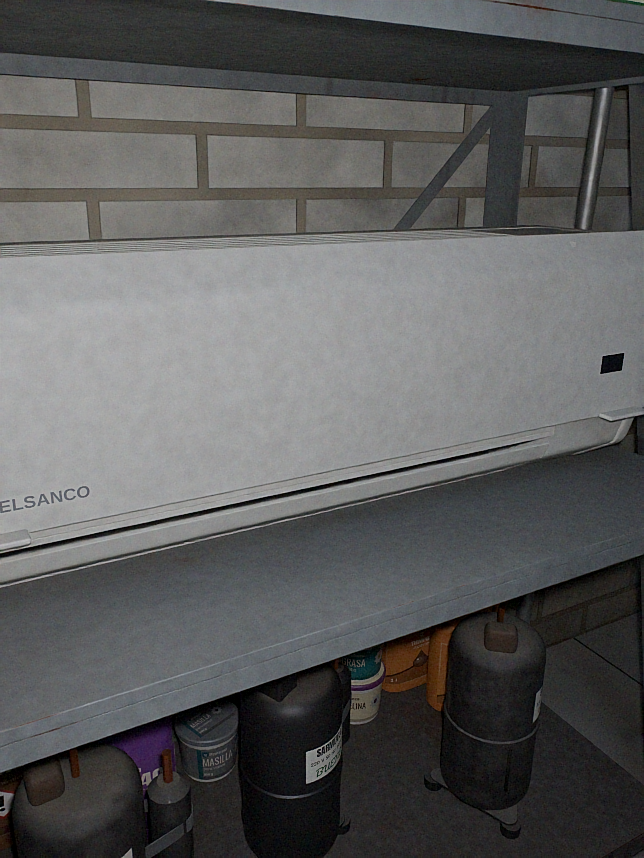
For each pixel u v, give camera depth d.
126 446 0.563
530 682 0.903
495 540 0.734
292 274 0.602
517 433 0.785
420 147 1.041
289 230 0.981
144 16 0.560
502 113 1.065
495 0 0.499
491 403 0.736
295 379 0.617
